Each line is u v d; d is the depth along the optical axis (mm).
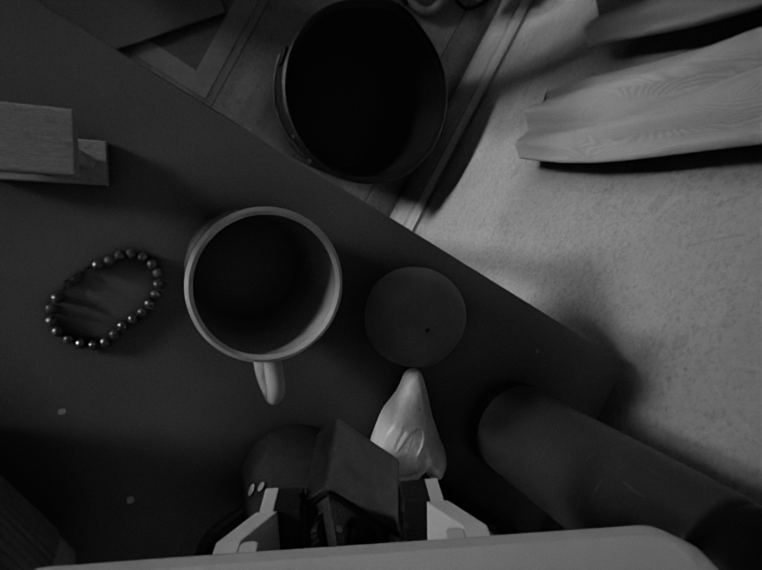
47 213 300
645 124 546
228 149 331
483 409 421
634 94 595
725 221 499
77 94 296
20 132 190
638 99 590
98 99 300
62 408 319
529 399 402
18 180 285
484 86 1101
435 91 966
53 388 315
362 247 375
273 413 370
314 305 299
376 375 396
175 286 332
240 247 338
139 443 339
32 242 299
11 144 190
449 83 1199
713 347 454
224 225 249
